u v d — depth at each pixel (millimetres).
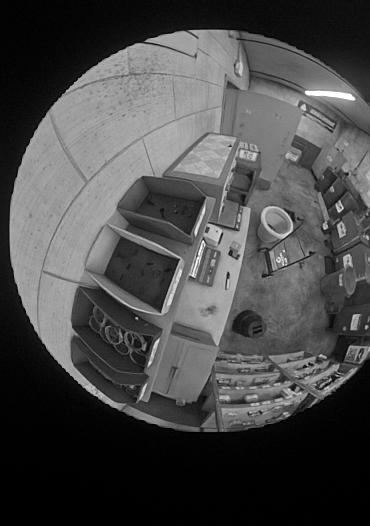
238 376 611
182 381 310
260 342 1275
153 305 206
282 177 3151
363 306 624
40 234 57
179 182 288
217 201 464
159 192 342
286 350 1135
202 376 345
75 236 143
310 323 1334
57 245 98
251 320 1210
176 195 337
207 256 953
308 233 2246
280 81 1231
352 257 1310
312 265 1893
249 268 1872
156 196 342
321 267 1865
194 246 299
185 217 309
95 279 157
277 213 1928
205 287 889
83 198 147
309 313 1438
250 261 1928
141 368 115
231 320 1478
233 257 1010
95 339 113
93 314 153
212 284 881
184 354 422
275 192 2766
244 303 1606
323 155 2663
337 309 1355
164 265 249
